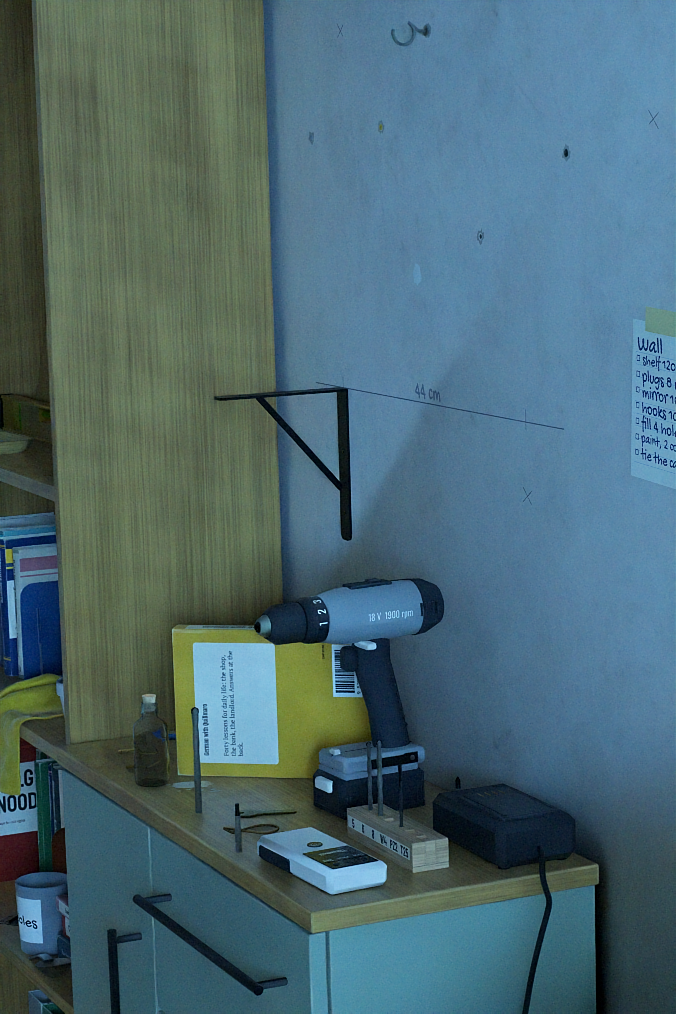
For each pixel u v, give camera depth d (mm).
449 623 2759
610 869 2484
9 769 3244
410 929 2409
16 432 3591
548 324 2501
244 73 3036
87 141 2964
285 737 2833
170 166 3011
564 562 2514
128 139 2985
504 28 2528
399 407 2825
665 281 2297
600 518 2442
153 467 3049
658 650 2365
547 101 2463
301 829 2539
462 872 2463
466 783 2756
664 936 2401
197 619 3098
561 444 2498
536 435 2543
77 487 3012
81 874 2985
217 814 2700
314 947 2371
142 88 2984
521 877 2444
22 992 3817
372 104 2819
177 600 3083
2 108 3636
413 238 2755
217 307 3058
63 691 3054
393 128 2776
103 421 3015
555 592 2536
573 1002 2497
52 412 2996
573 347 2460
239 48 3029
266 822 2663
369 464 2910
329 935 2374
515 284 2555
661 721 2372
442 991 2433
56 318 2975
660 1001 2419
